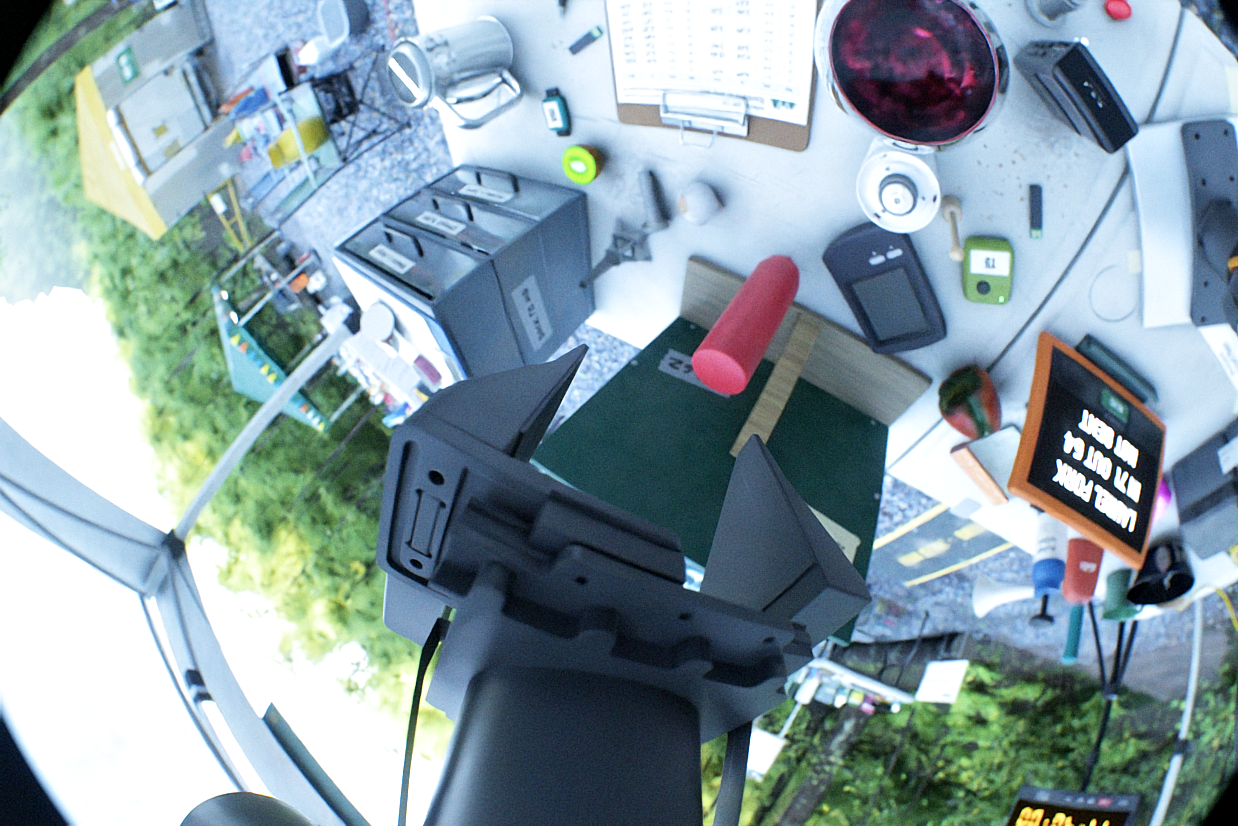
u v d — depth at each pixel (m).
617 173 0.469
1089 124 0.085
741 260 0.472
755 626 0.065
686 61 0.302
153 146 2.476
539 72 0.392
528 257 0.493
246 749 0.330
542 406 0.093
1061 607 1.328
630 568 0.063
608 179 0.484
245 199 1.797
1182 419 0.155
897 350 0.397
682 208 0.418
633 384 0.474
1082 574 0.329
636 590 0.061
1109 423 0.212
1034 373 0.264
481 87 0.448
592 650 0.061
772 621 0.066
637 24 0.288
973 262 0.273
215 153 2.755
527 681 0.062
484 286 0.450
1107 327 0.207
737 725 0.076
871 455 0.454
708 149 0.379
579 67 0.365
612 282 0.644
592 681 0.063
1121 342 0.199
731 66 0.285
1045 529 0.356
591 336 2.247
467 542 0.059
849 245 0.347
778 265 0.376
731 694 0.068
